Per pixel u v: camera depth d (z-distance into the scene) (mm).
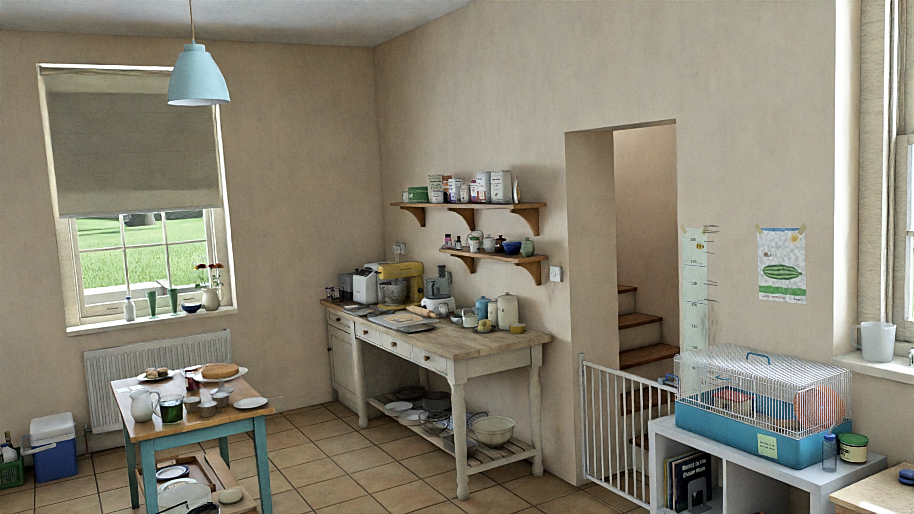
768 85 2801
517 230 4394
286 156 5654
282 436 5209
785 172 2775
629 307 5250
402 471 4477
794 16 2678
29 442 4897
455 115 4900
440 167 5157
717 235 3087
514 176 4364
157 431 3213
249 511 3557
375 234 6089
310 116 5729
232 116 5423
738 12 2885
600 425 4201
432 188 4950
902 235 2621
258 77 5500
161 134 5245
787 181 2772
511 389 4636
